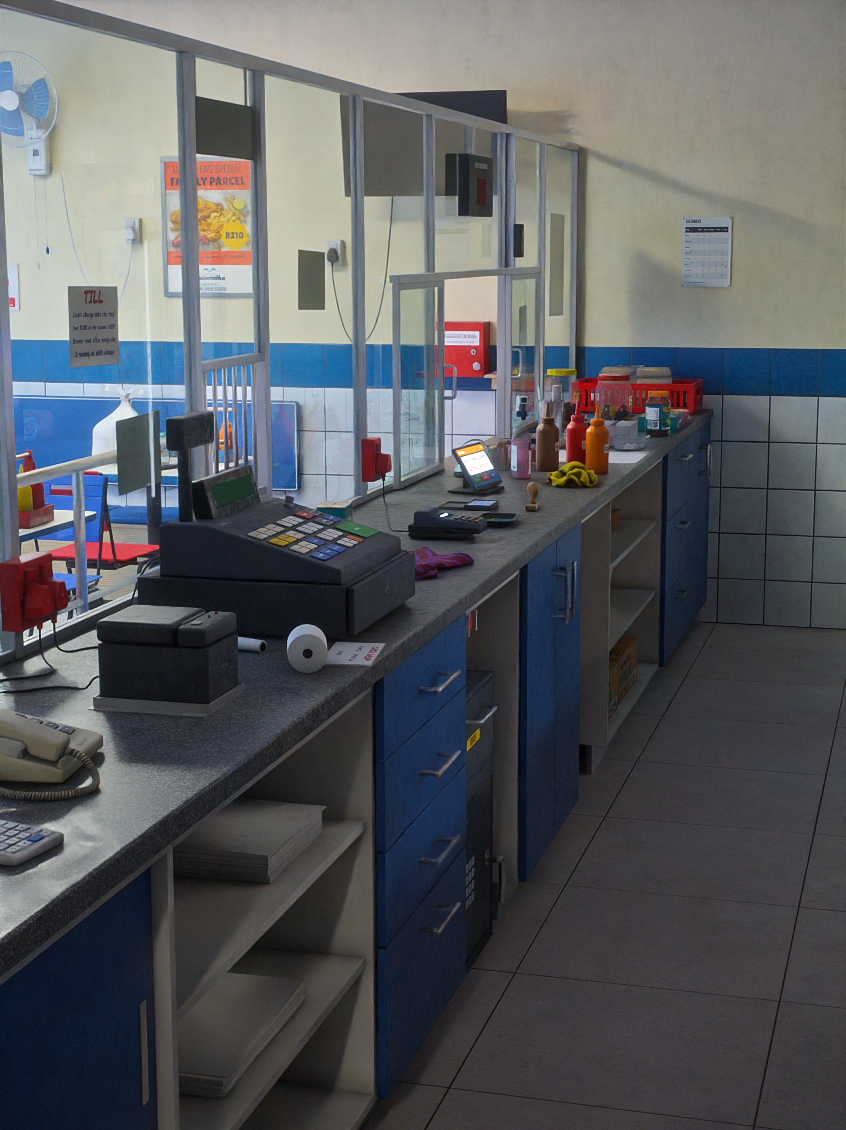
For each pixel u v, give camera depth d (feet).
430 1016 11.977
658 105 25.468
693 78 25.281
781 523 25.975
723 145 25.323
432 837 11.828
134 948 7.688
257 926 9.081
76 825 7.431
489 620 14.453
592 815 17.608
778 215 25.282
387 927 10.893
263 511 11.640
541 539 14.668
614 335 26.170
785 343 25.547
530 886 15.668
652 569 22.048
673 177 25.577
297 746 9.370
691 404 24.904
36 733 7.974
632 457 20.033
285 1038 9.792
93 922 7.290
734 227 25.468
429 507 14.774
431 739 11.696
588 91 25.693
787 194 25.204
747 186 25.329
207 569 10.967
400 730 10.981
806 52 24.828
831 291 25.263
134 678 9.258
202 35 27.065
